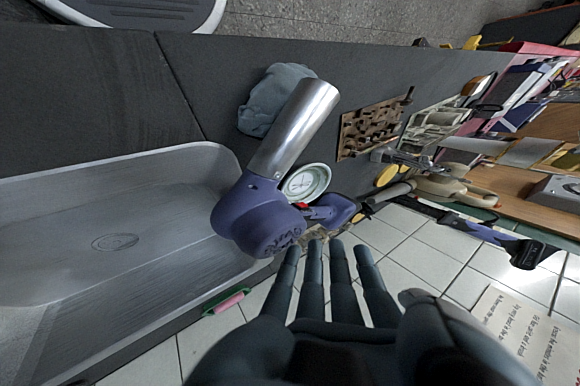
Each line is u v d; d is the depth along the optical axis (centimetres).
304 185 25.3
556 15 131.6
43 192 10.6
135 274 37.6
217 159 15.5
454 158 66.6
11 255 24.7
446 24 131.4
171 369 33.2
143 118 11.0
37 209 10.9
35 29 7.2
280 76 12.4
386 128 28.3
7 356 25.7
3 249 23.7
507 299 39.4
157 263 39.7
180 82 10.8
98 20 37.9
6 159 9.1
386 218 65.1
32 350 27.0
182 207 35.2
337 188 34.1
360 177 36.7
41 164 9.9
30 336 28.4
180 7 42.7
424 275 45.6
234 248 41.8
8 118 8.3
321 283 11.9
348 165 30.2
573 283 41.6
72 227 26.6
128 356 32.8
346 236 58.8
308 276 12.3
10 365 25.1
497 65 37.1
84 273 32.9
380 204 64.3
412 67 22.1
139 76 9.7
